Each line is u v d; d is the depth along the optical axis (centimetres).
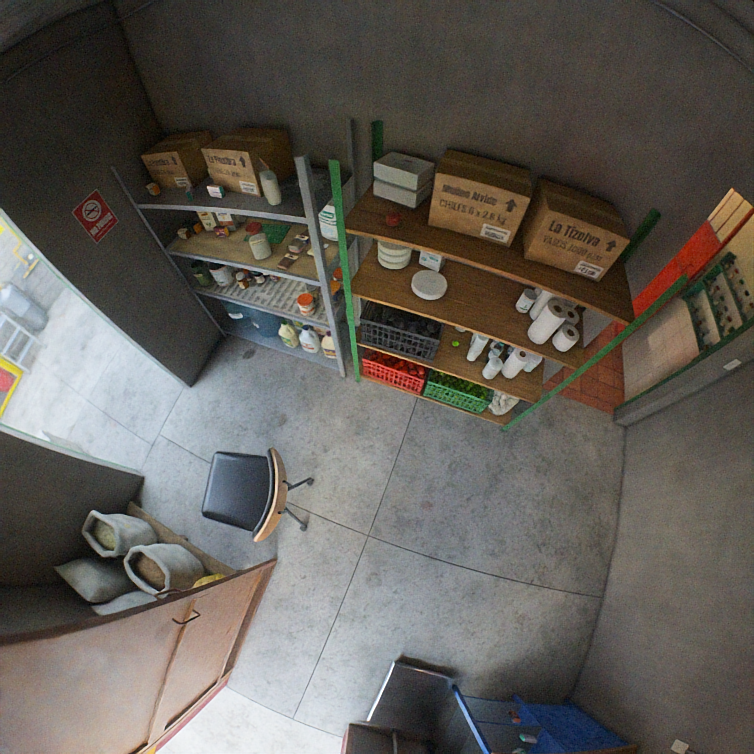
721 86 29.2
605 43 43.5
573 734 88.9
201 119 115.3
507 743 98.4
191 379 245.1
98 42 54.8
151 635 67.6
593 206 87.9
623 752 60.2
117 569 154.5
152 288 173.3
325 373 252.4
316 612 176.4
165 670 75.9
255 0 57.7
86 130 82.5
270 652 162.2
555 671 149.0
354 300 226.7
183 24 64.8
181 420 234.6
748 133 34.2
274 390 246.2
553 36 49.9
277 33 71.7
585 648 154.1
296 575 187.2
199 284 207.2
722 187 57.5
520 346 135.5
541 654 156.7
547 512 202.6
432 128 98.0
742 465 97.3
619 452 219.6
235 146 103.1
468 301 146.3
